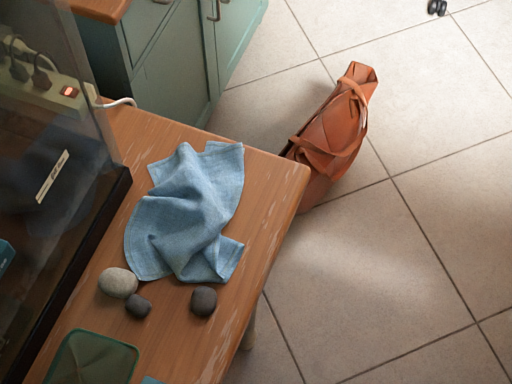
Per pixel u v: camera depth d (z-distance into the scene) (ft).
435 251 5.994
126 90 4.500
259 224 3.368
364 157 6.431
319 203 6.213
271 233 3.345
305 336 5.654
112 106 3.628
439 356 5.572
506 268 5.918
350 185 6.296
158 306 3.179
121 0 3.862
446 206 6.194
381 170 6.367
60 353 3.063
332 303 5.783
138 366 3.052
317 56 6.976
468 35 7.096
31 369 3.047
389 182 6.309
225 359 3.069
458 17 7.207
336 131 5.715
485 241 6.035
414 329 5.676
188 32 5.150
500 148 6.470
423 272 5.905
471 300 5.788
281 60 6.955
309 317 5.728
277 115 6.650
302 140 5.284
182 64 5.263
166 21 4.622
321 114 5.399
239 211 3.401
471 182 6.305
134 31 4.205
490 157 6.426
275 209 3.405
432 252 5.990
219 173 3.470
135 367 3.050
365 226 6.107
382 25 7.160
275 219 3.380
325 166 5.756
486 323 5.696
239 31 6.390
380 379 5.490
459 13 7.232
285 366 5.542
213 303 3.126
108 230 3.356
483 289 5.832
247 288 3.217
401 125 6.592
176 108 5.476
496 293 5.815
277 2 7.310
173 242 3.239
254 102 6.721
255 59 6.962
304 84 6.817
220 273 3.221
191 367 3.049
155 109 5.051
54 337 3.113
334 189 6.278
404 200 6.223
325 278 5.885
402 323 5.700
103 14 3.821
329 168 5.842
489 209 6.178
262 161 3.530
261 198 3.433
